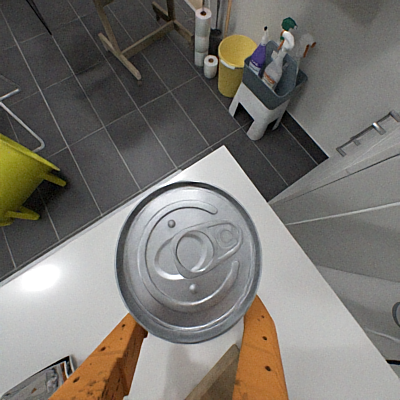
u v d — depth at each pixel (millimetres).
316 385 140
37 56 1356
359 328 150
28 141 1163
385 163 309
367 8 610
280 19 872
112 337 63
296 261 164
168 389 139
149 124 1202
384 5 575
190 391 138
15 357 144
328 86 844
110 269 161
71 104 1242
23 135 1174
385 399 138
